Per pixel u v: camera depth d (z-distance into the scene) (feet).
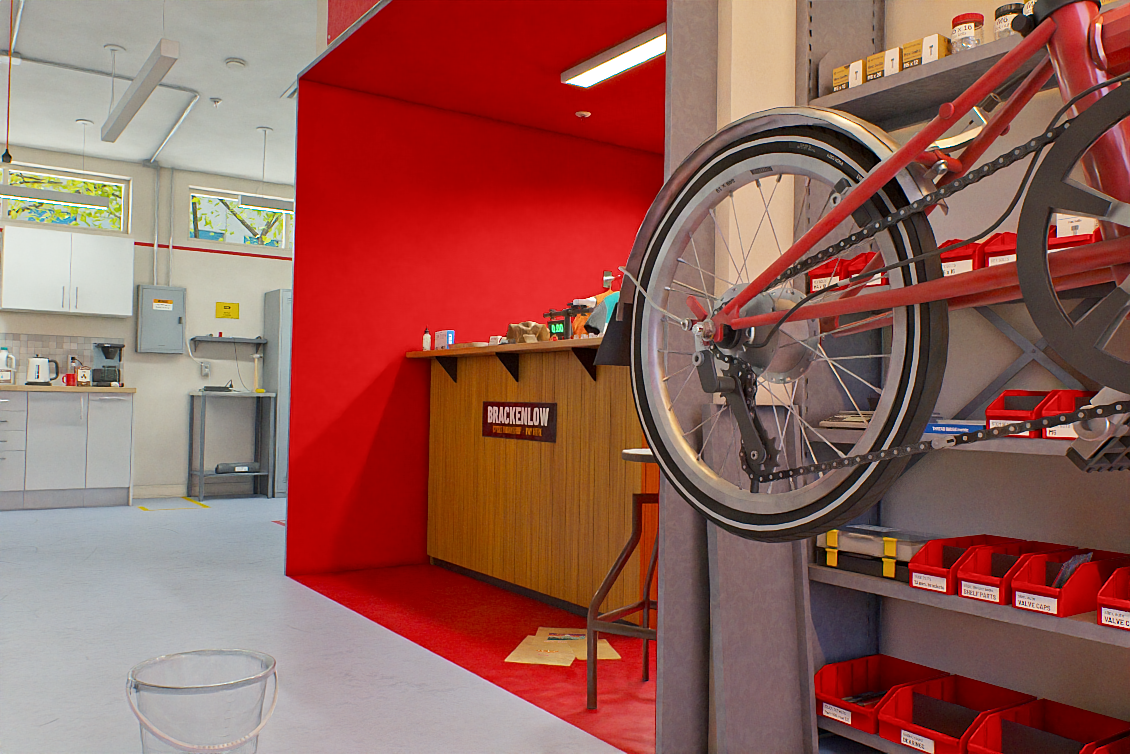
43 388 22.767
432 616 12.448
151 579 14.584
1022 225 2.226
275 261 27.992
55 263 23.799
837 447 8.224
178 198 26.477
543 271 17.900
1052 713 7.088
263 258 27.793
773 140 3.058
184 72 20.145
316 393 15.379
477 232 17.106
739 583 7.450
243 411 27.409
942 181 2.715
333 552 15.505
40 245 23.617
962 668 7.882
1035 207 2.201
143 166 25.757
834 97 7.757
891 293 2.563
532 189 17.785
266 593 13.705
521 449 13.861
